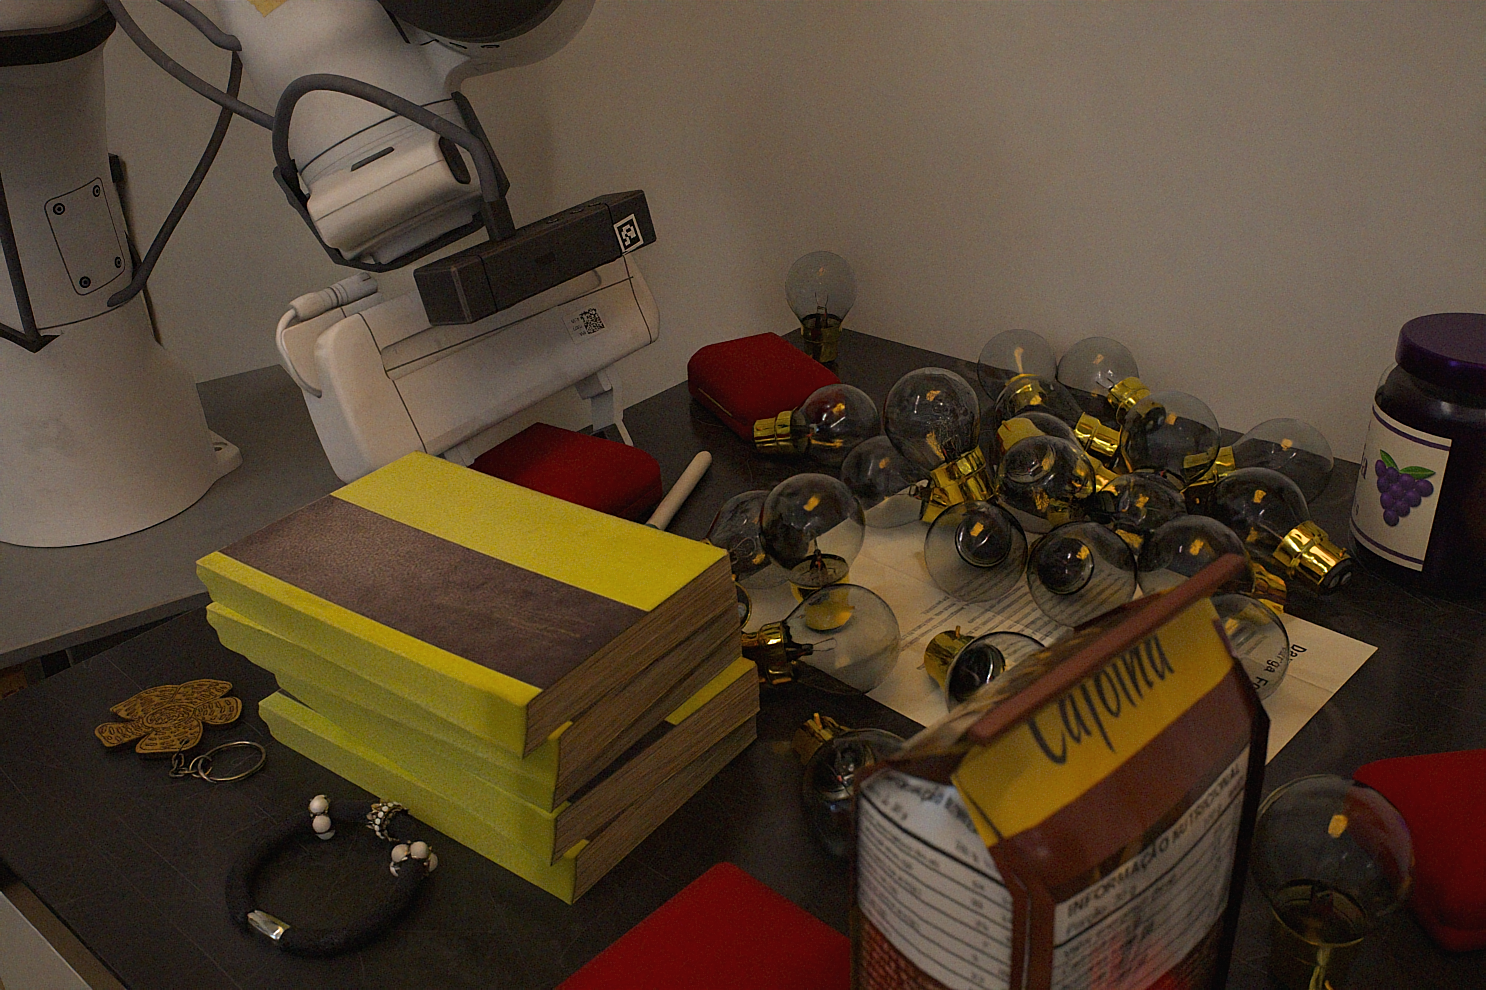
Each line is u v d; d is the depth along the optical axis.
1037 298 0.812
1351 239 0.678
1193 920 0.310
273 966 0.431
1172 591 0.292
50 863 0.476
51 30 0.689
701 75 0.922
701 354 0.800
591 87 0.997
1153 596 0.325
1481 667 0.550
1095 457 0.705
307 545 0.497
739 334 0.992
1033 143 0.775
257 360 1.515
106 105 1.524
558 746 0.419
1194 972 0.324
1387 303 0.678
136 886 0.465
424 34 0.634
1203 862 0.302
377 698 0.459
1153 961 0.302
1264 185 0.697
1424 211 0.651
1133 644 0.279
